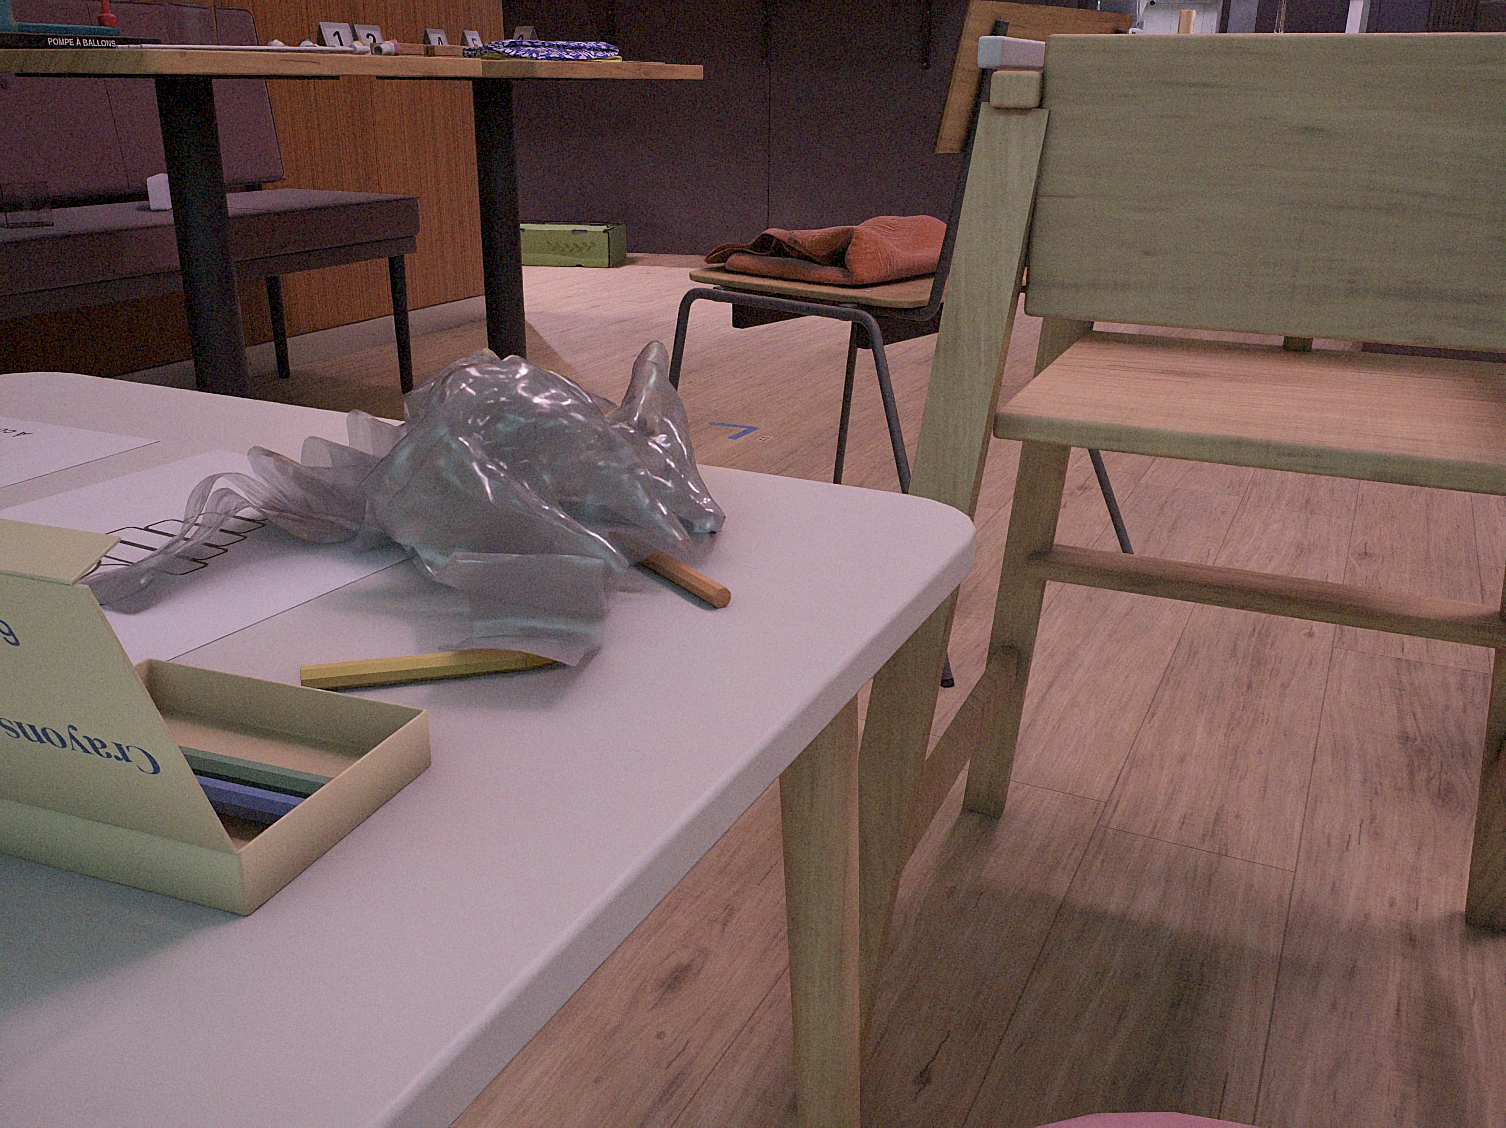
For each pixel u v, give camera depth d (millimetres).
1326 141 702
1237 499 2400
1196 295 753
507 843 352
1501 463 719
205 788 355
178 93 1809
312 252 2745
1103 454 2682
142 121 2787
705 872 1254
